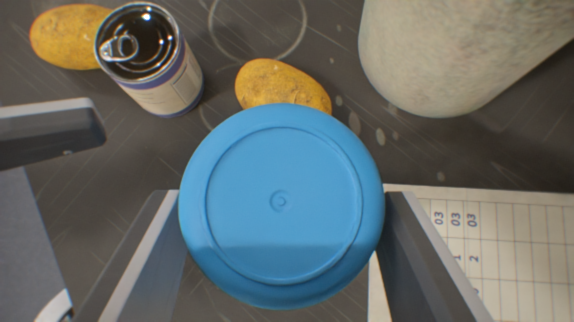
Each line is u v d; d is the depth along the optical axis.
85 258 0.427
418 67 0.353
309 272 0.095
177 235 0.113
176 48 0.365
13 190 1.295
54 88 0.470
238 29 0.478
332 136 0.100
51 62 0.442
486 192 0.418
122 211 0.436
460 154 0.437
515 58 0.303
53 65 0.476
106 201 0.439
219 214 0.097
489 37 0.277
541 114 0.443
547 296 0.394
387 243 0.109
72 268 0.425
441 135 0.442
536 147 0.436
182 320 0.410
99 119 0.136
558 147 0.435
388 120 0.448
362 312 0.406
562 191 0.425
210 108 0.458
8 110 0.119
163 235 0.100
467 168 0.433
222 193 0.098
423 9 0.286
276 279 0.094
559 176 0.428
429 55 0.328
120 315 0.073
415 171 0.434
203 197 0.097
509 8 0.245
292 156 0.099
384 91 0.438
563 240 0.405
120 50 0.372
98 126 0.131
